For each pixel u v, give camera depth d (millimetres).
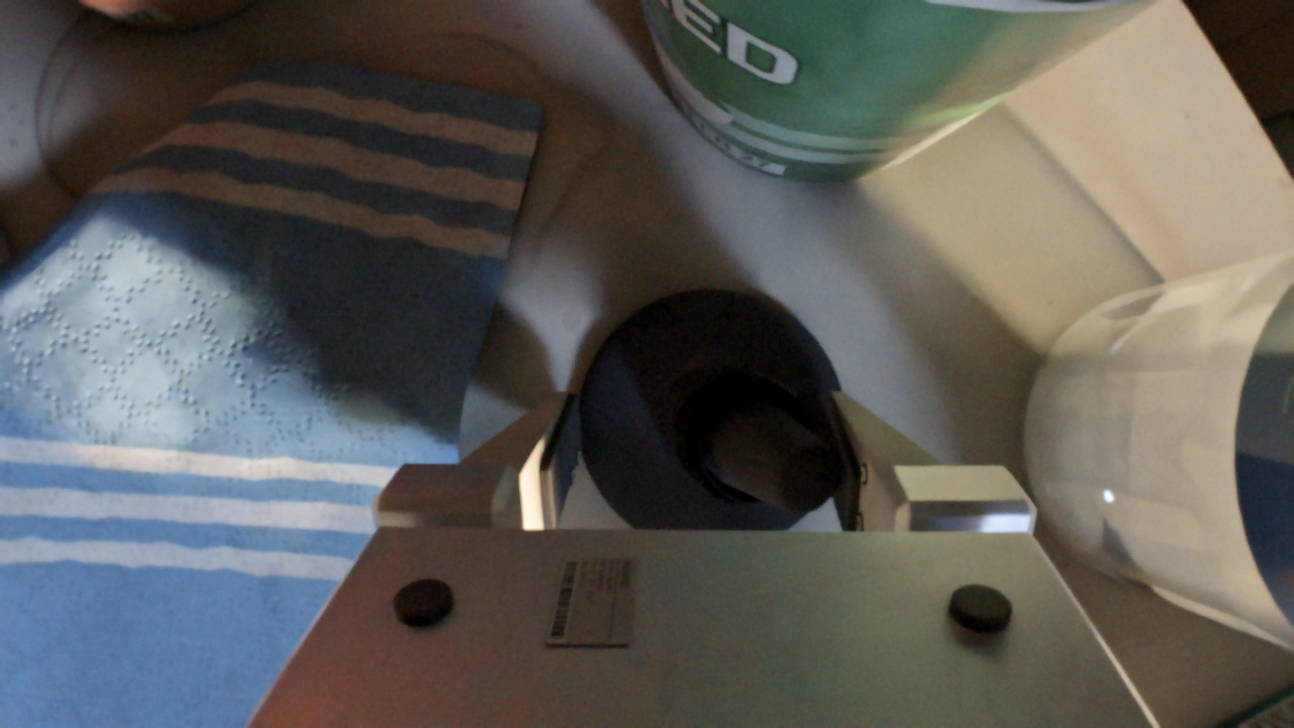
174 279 150
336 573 162
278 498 158
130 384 146
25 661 155
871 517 117
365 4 175
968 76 92
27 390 143
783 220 169
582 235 169
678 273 168
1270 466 84
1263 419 86
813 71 97
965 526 97
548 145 171
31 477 147
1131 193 168
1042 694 65
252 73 165
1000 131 169
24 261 147
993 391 165
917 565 84
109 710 157
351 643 73
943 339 166
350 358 152
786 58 96
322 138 163
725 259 168
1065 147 169
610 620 76
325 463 154
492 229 168
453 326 159
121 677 157
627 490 159
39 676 156
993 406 165
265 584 162
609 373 161
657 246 169
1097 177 168
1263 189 167
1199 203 167
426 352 154
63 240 147
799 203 169
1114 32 171
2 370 142
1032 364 165
